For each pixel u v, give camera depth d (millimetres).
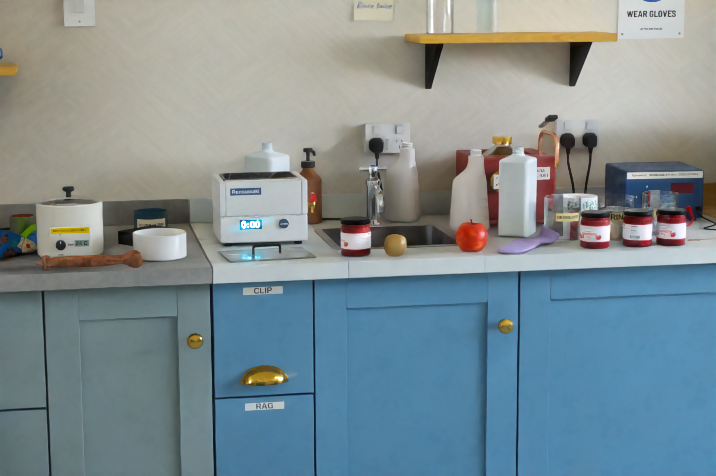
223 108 3734
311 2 3732
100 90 3671
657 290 3404
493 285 3329
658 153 3968
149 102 3698
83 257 3170
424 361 3337
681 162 3858
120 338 3201
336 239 3653
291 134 3777
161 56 3685
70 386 3189
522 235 3504
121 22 3654
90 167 3697
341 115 3793
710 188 3995
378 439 3346
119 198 3723
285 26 3730
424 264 3254
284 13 3724
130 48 3668
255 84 3739
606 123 3928
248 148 3762
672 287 3410
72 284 3119
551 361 3393
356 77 3784
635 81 3924
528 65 3863
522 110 3879
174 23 3678
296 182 3411
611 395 3434
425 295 3304
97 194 3711
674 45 3927
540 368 3382
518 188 3489
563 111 3900
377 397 3330
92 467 3235
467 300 3324
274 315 3247
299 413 3294
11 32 3609
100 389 3211
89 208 3256
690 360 3457
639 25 3898
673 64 3935
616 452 3460
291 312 3253
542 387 3391
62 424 3200
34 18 3614
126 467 3249
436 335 3332
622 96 3924
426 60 3795
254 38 3720
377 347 3311
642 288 3397
